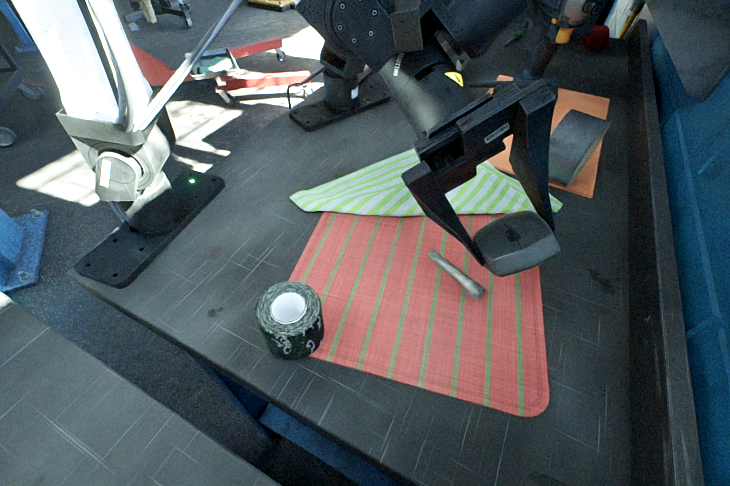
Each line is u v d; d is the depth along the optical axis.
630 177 0.510
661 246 0.361
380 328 0.345
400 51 0.260
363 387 0.310
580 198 0.487
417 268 0.396
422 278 0.387
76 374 0.265
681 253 0.401
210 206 0.467
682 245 0.405
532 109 0.222
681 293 0.373
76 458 0.229
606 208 0.474
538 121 0.233
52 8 0.246
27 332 0.288
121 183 0.344
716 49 0.453
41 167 1.901
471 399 0.301
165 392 1.114
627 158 0.554
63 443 0.234
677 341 0.290
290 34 3.372
